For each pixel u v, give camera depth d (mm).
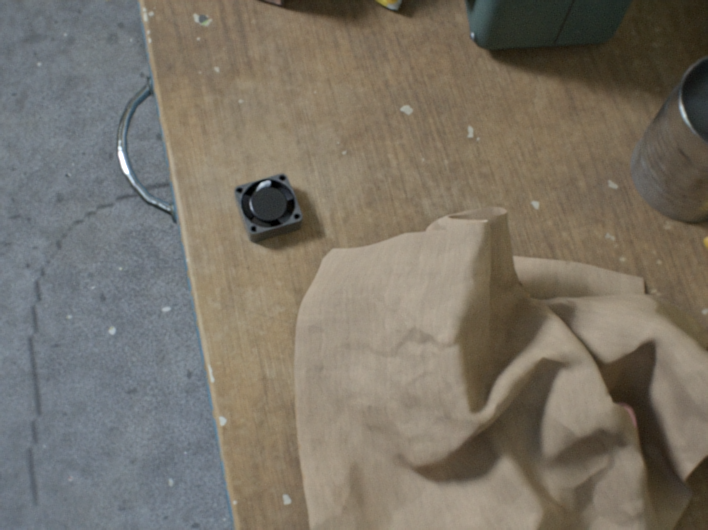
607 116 689
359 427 596
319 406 602
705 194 628
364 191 656
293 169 658
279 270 632
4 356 1518
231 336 615
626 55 708
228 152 659
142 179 1637
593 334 577
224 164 656
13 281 1561
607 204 665
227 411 598
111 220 1608
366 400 585
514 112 685
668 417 570
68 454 1473
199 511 1458
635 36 714
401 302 570
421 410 564
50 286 1562
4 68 1692
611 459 561
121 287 1570
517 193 663
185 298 1571
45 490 1453
